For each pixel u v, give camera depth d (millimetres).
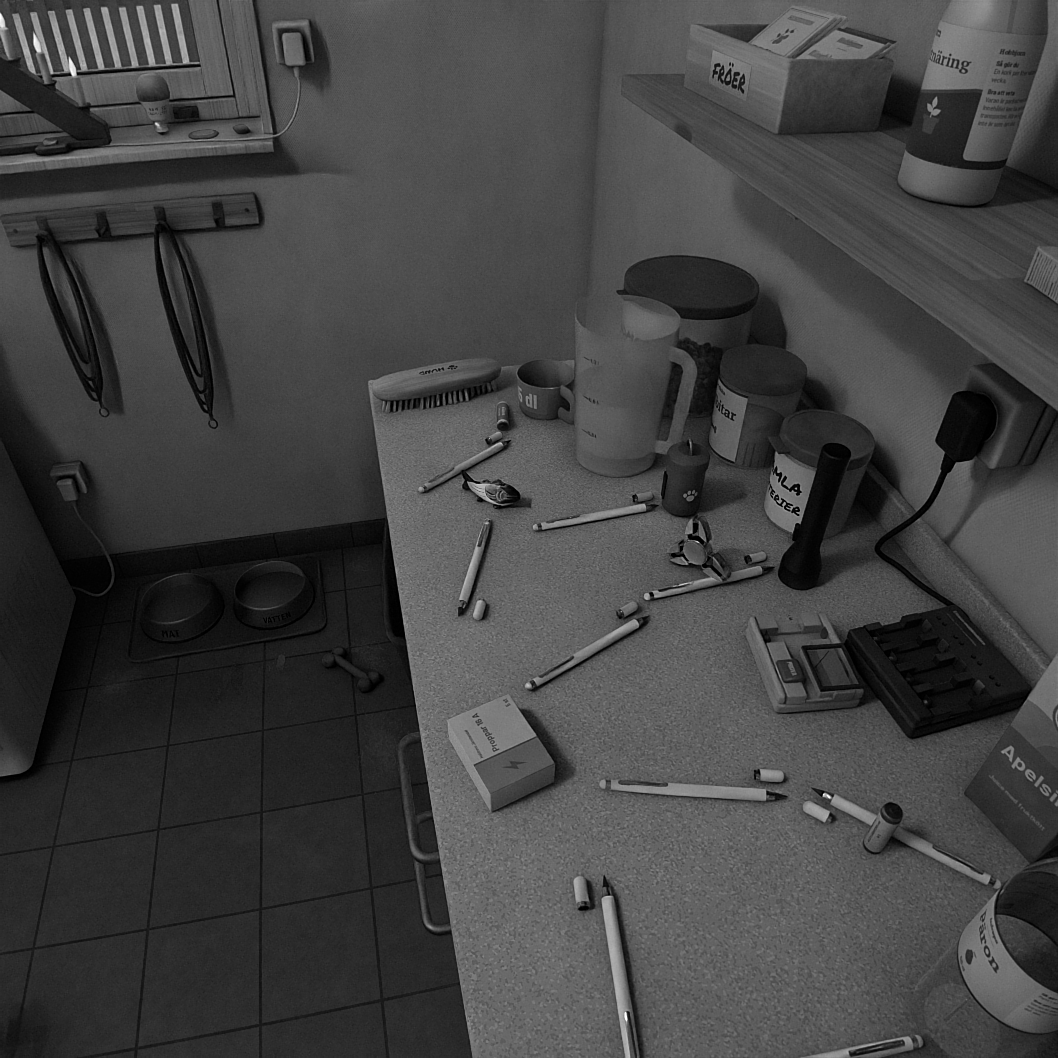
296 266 1666
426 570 794
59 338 1644
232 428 1872
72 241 1530
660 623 743
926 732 644
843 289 887
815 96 665
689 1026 482
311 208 1598
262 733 1708
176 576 1996
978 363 703
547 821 589
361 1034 1262
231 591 2030
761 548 825
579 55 1525
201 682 1810
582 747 639
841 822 589
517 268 1779
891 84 756
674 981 502
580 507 873
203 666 1846
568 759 630
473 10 1436
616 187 1564
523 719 627
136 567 2052
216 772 1631
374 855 1501
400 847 1515
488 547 821
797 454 785
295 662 1860
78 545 1979
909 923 530
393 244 1683
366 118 1514
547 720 658
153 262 1593
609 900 534
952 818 591
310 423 1911
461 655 711
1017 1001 392
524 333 1886
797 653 694
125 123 1532
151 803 1573
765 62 673
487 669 699
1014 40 472
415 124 1541
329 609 1993
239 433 1885
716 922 532
